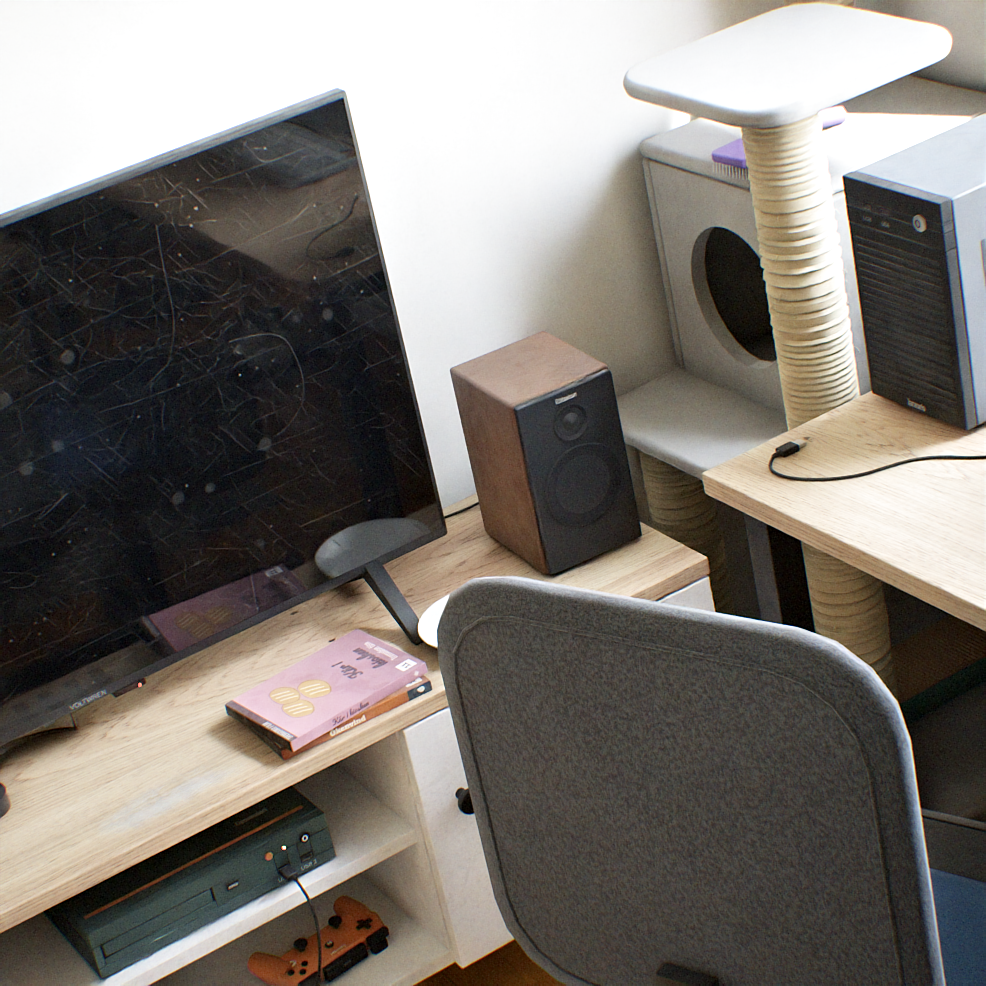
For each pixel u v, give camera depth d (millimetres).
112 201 2574
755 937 1864
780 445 2544
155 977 2679
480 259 3098
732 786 1800
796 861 1799
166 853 2751
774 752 1760
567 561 2907
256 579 2804
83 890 2562
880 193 2438
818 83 2635
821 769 1744
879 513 2374
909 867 1751
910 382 2522
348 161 2709
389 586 2869
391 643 2852
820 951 1831
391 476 2861
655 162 3111
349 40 2910
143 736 2776
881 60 2661
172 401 2680
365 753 2858
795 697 1729
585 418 2853
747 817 1806
